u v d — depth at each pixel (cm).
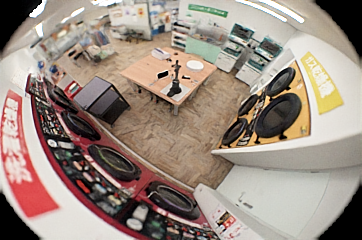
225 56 260.3
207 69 210.8
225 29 208.7
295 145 48.9
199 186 186.8
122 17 268.7
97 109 172.5
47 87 104.1
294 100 66.8
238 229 44.4
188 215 74.0
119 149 190.3
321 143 28.3
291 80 86.9
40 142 42.2
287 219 31.7
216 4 140.3
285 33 114.5
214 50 269.9
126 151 203.5
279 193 69.3
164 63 209.2
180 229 49.6
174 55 222.9
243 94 290.8
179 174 203.7
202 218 84.5
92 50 353.3
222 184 190.5
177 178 200.3
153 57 216.4
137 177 112.6
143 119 241.5
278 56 168.6
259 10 98.6
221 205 93.1
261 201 81.5
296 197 45.3
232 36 197.9
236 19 163.7
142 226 38.5
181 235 41.5
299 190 48.7
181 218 70.4
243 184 139.3
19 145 17.8
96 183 56.1
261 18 119.3
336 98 21.5
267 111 115.2
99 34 206.7
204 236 45.6
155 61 210.7
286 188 66.2
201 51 299.1
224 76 311.6
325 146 26.2
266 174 113.4
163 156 215.5
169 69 202.5
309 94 52.1
